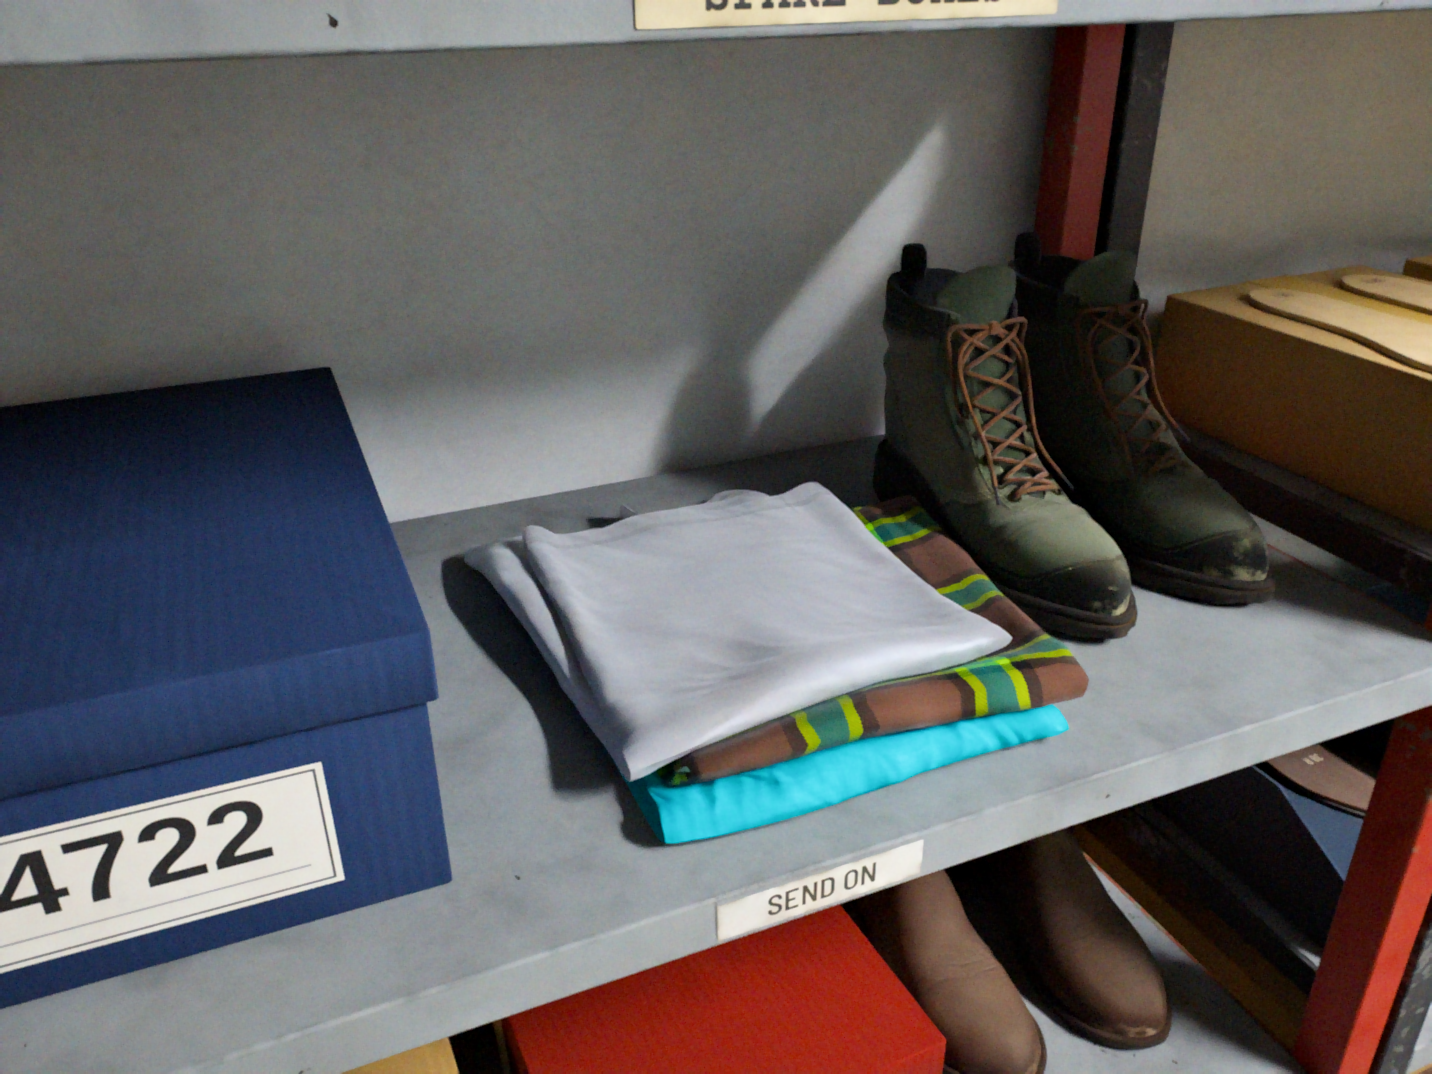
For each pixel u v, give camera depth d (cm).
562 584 66.5
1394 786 72.0
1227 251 105.0
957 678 56.3
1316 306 90.3
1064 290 75.7
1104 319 75.3
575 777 56.3
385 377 79.2
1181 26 93.1
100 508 53.9
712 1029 71.0
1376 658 65.0
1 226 66.8
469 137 74.9
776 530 73.6
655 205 81.8
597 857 51.3
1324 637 67.0
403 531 80.4
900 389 78.1
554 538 73.0
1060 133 88.4
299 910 47.5
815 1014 72.0
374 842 47.5
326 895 47.7
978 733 56.1
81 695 40.3
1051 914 89.2
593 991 73.7
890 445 81.8
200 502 54.4
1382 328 85.0
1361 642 66.5
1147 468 74.3
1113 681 63.2
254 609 45.5
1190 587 70.4
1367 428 81.4
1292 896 94.9
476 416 82.9
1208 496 71.9
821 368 92.9
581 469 88.0
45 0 27.4
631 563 70.3
